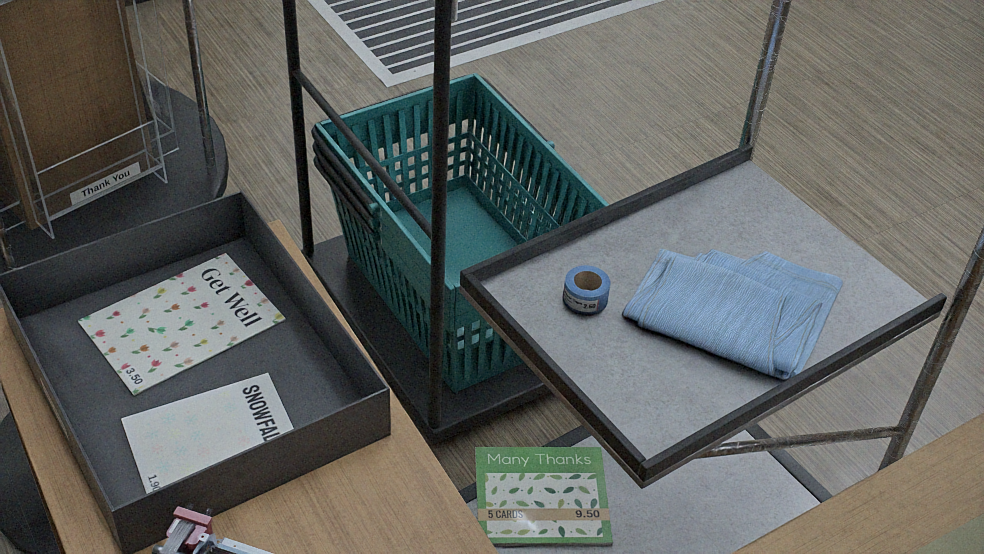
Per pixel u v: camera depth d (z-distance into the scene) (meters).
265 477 1.138
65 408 1.208
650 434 1.285
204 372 1.249
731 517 1.756
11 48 1.300
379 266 2.047
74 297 1.312
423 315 1.944
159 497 1.071
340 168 1.945
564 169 1.969
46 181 1.426
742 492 1.789
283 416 1.209
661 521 1.746
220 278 1.342
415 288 1.870
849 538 0.788
